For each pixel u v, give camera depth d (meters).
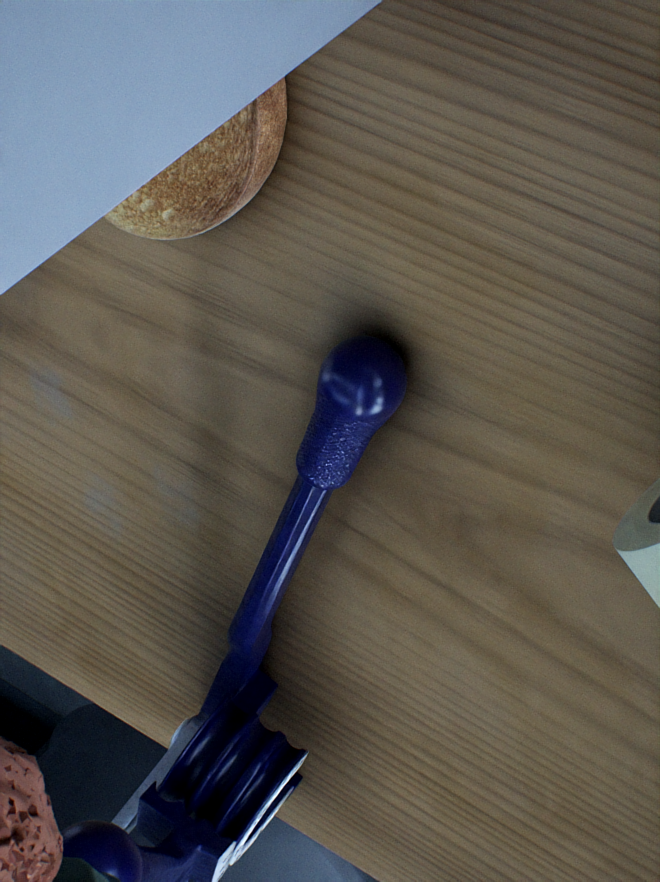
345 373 0.561
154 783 0.663
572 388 0.541
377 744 0.700
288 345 0.603
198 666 0.743
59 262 0.650
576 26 0.471
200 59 0.369
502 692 0.638
